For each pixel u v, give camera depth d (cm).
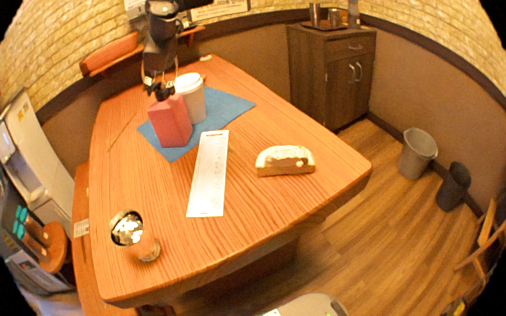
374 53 139.1
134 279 33.1
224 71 96.4
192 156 57.5
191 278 34.6
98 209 46.7
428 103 112.1
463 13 45.5
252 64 143.5
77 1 61.8
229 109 71.3
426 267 76.3
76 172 107.1
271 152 49.5
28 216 52.6
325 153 52.6
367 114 174.8
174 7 26.2
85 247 68.8
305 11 133.7
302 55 135.4
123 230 35.7
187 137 61.3
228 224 41.9
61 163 102.5
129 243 36.5
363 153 148.7
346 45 118.8
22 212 50.8
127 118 78.8
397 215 107.6
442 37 76.1
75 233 73.7
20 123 57.2
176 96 55.7
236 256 37.1
